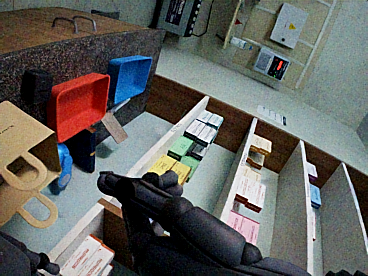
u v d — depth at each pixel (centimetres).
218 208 65.5
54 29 66.6
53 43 48.6
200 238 9.1
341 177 88.4
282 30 210.0
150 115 120.1
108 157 86.5
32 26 65.4
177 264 9.0
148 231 11.1
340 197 82.1
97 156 85.1
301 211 63.4
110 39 67.0
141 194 11.4
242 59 248.7
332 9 184.2
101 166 81.6
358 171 92.5
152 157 61.9
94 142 70.5
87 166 75.6
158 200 11.0
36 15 81.8
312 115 216.6
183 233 9.5
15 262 14.5
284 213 76.6
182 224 9.7
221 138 112.9
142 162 58.0
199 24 248.2
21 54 39.8
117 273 52.7
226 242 9.0
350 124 232.7
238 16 213.8
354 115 226.3
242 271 8.2
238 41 221.6
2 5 84.5
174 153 74.9
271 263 8.4
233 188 59.7
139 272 10.5
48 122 56.4
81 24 80.0
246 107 173.7
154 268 9.4
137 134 103.7
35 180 29.7
